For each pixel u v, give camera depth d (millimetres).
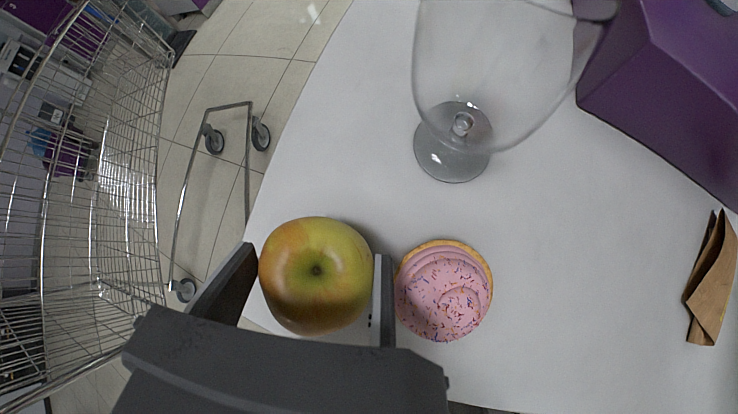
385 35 203
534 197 171
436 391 62
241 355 58
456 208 177
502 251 169
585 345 149
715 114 78
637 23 86
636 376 133
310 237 124
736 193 108
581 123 172
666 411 116
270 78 1118
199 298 85
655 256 148
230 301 101
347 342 173
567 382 146
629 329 143
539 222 168
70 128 1205
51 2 711
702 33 71
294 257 119
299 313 111
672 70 82
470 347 162
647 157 159
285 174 195
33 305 1141
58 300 348
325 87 201
